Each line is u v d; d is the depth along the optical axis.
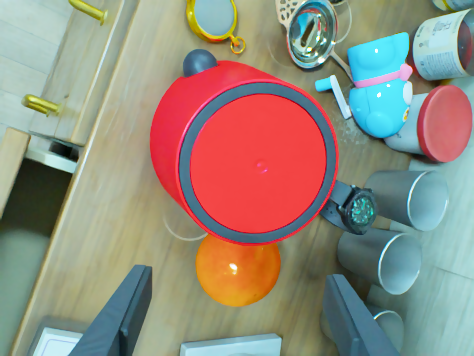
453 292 0.455
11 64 0.993
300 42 0.433
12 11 0.981
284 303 0.465
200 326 0.416
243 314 0.440
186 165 0.277
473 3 0.486
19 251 0.437
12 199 0.428
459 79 0.531
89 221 0.351
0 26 0.973
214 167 0.284
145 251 0.378
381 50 0.402
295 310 0.474
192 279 0.405
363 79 0.424
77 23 0.777
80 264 0.352
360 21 0.469
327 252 0.487
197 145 0.277
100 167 0.350
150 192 0.374
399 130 0.448
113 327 0.101
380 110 0.419
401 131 0.474
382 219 0.526
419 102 0.459
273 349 0.445
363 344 0.101
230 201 0.293
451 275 0.463
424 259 0.495
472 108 0.504
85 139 0.352
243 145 0.285
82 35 0.615
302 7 0.397
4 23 0.976
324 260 0.487
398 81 0.419
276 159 0.294
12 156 0.327
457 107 0.464
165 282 0.392
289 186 0.301
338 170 0.480
